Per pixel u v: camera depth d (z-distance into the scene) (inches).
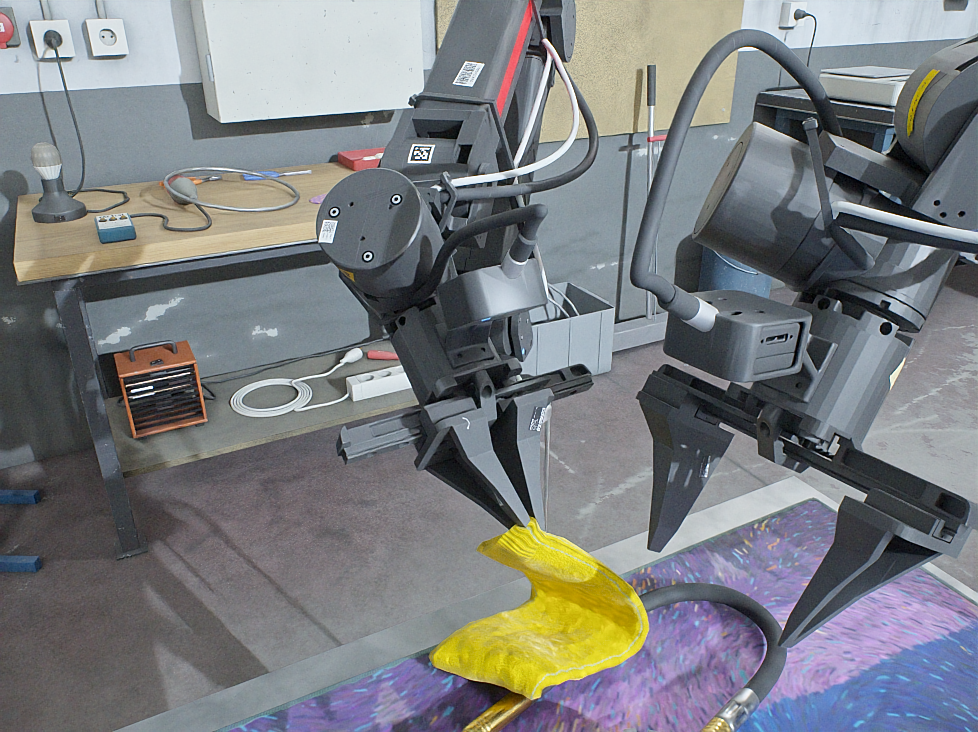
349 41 79.65
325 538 75.61
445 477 18.34
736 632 19.16
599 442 91.03
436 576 70.62
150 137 81.24
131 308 86.96
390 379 85.26
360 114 90.58
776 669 17.38
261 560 72.79
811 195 13.64
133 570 71.68
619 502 80.47
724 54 12.03
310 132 88.70
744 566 21.34
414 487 83.17
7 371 83.49
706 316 12.17
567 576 17.32
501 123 20.91
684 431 16.45
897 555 13.90
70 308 63.08
